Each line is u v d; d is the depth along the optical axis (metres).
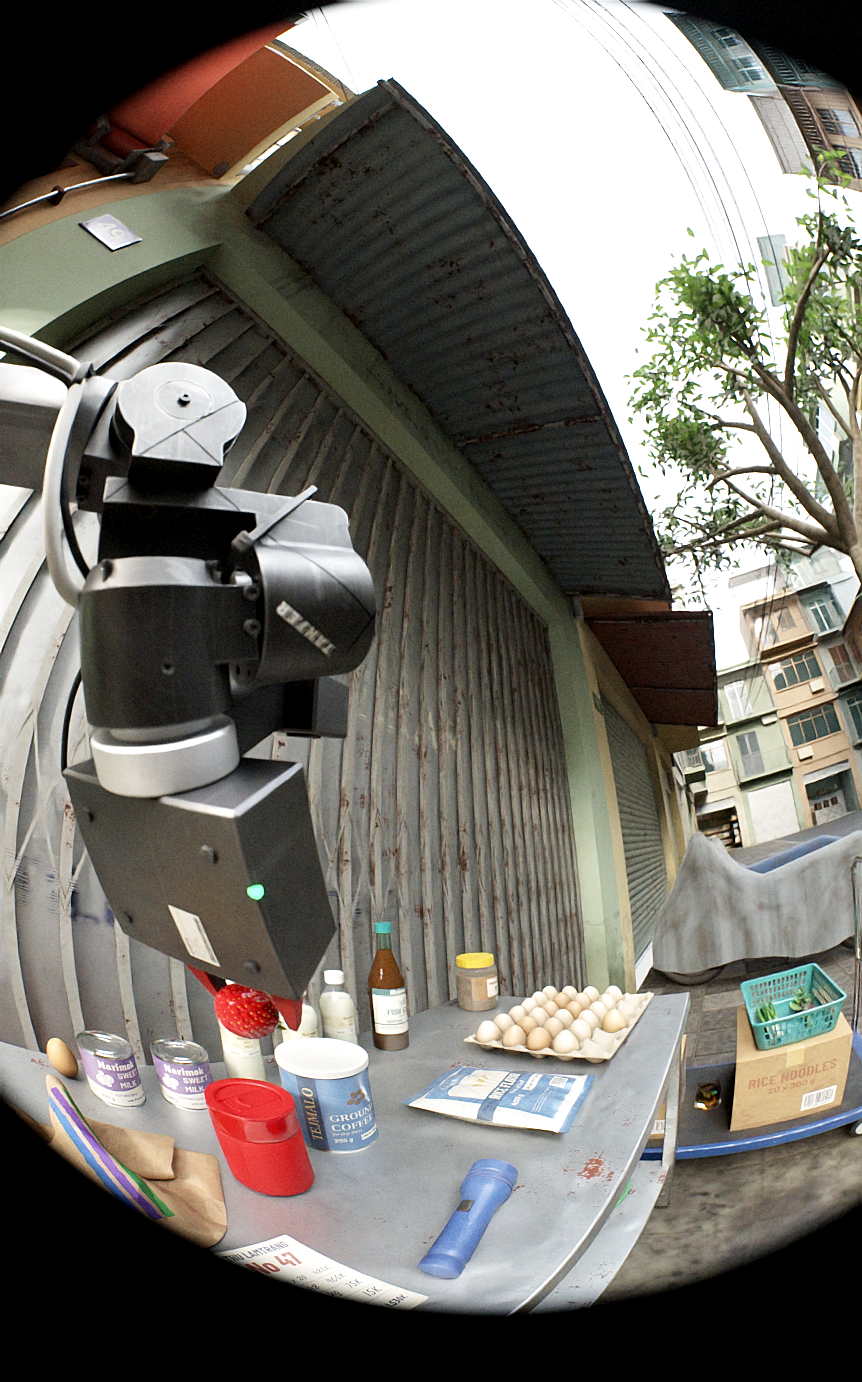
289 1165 0.101
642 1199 0.212
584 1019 0.506
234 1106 0.130
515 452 1.951
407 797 1.154
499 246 0.921
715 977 1.987
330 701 0.206
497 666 2.016
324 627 0.146
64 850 0.325
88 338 0.418
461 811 1.339
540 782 2.010
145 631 0.091
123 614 0.086
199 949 0.098
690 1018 1.472
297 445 1.092
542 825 1.905
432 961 0.941
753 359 2.648
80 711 0.442
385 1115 0.260
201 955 0.098
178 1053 0.205
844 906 1.519
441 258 1.007
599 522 2.269
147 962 0.373
